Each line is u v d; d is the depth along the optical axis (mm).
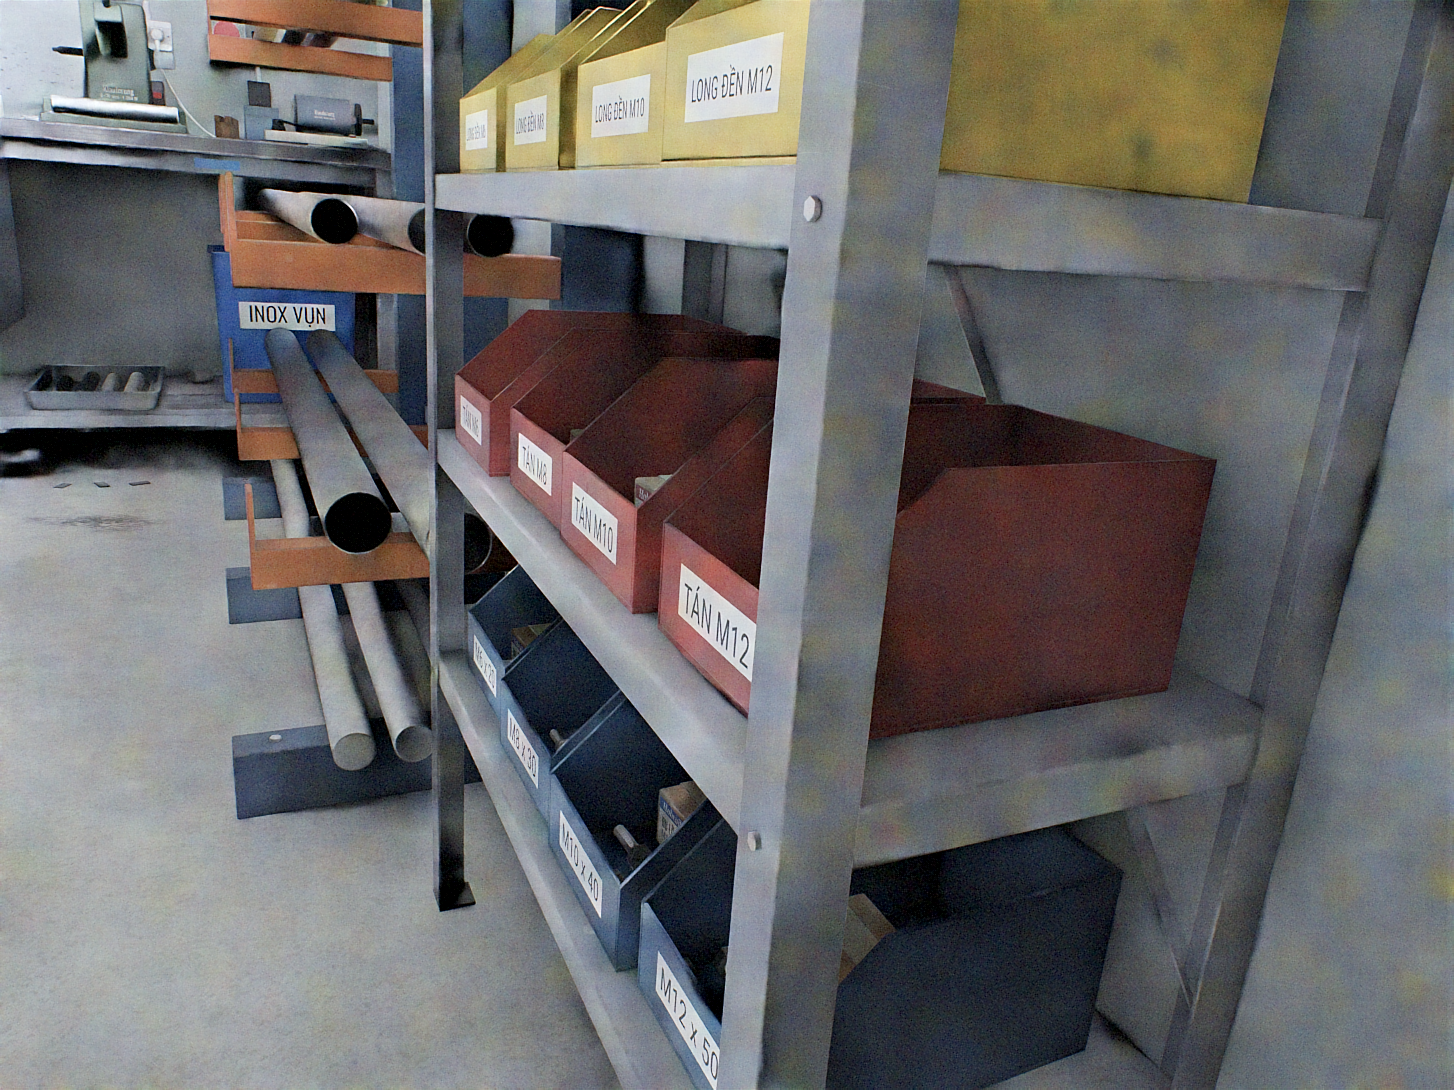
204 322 3257
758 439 573
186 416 2710
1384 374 469
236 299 2804
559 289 1293
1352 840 516
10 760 1409
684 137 482
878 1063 549
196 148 2521
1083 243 382
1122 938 658
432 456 1035
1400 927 497
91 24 2562
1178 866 614
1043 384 690
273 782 1319
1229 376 562
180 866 1218
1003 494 465
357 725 1282
